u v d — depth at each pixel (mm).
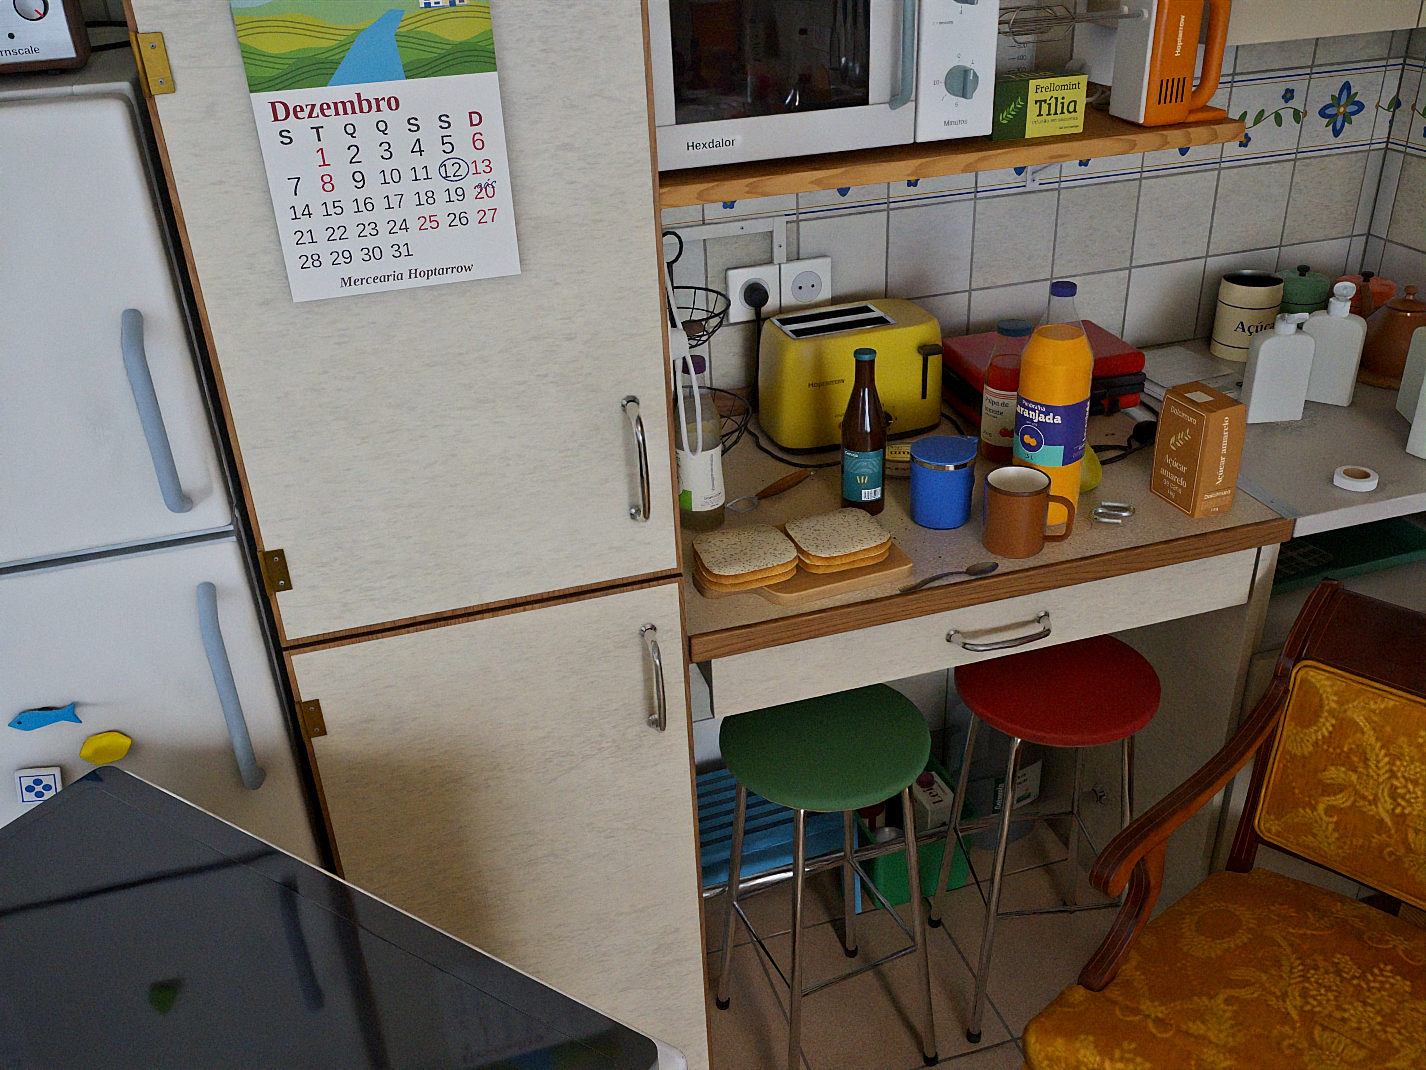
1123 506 1687
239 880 1104
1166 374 2039
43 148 1046
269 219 1118
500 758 1455
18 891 1104
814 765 1682
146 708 1301
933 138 1513
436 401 1239
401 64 1083
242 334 1157
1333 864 1619
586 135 1165
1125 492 1733
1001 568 1568
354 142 1100
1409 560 1964
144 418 1121
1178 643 1919
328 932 1045
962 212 1995
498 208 1162
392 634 1340
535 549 1345
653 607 1421
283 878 1104
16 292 1089
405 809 1448
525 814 1502
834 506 1735
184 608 1264
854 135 1483
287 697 1429
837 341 1806
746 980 2149
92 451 1168
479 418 1260
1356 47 2065
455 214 1153
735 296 1930
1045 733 1730
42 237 1075
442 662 1375
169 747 1329
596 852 1561
